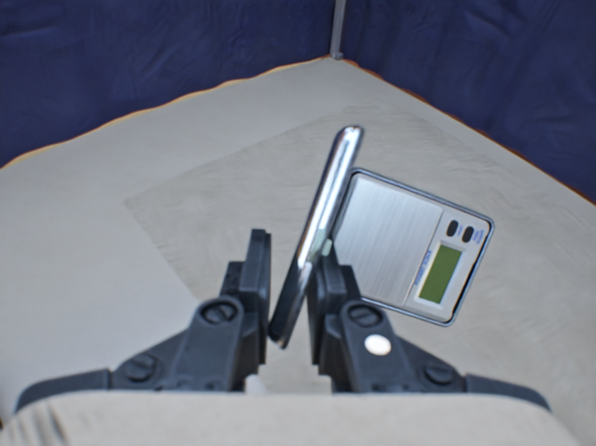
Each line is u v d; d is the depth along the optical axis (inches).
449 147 29.35
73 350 15.96
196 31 27.98
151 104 29.52
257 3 29.63
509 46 25.87
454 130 31.33
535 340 18.23
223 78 33.14
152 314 17.56
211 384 2.54
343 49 38.75
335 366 3.61
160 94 29.41
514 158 29.42
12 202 21.66
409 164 27.26
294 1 32.23
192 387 2.53
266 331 4.04
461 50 28.88
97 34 23.12
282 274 19.71
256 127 28.90
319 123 29.98
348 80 35.91
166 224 21.39
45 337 16.19
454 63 29.97
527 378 16.81
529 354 17.67
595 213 25.80
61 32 21.11
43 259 19.05
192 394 2.17
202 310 3.36
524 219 24.38
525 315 19.21
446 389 2.88
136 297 18.09
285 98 32.38
